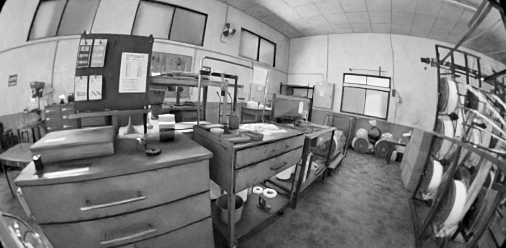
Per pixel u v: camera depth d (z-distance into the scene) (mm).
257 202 1263
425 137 1320
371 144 3341
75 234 199
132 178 387
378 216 1148
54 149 229
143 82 678
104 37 451
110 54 505
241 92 3944
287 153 1024
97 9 1225
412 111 2616
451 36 1070
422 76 2257
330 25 3495
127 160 413
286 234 1090
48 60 788
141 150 513
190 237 583
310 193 1727
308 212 1375
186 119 2440
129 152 476
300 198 1627
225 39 3268
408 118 2720
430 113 2204
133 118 2299
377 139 3423
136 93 663
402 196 1388
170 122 640
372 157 3060
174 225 517
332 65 4191
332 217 1267
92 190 281
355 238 939
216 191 1661
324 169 1939
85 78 423
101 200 302
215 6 2899
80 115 402
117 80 570
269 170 907
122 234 349
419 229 693
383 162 2717
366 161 2805
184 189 537
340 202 1505
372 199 1474
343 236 994
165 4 2162
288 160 1056
